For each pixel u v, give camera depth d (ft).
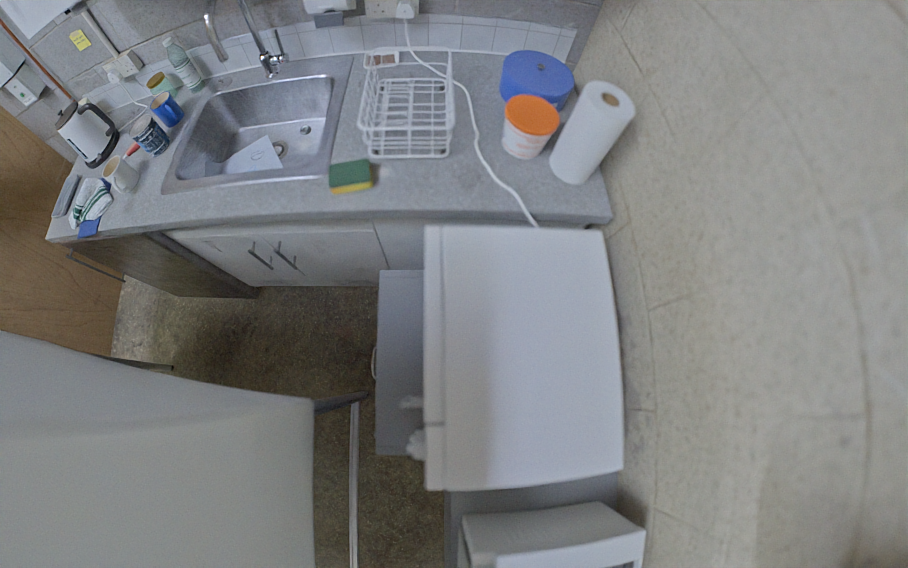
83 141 2.040
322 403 2.523
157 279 3.729
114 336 4.608
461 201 2.270
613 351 1.727
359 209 2.228
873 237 0.497
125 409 0.698
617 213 2.473
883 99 0.334
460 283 1.819
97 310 4.222
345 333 4.884
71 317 3.560
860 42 0.336
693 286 1.600
